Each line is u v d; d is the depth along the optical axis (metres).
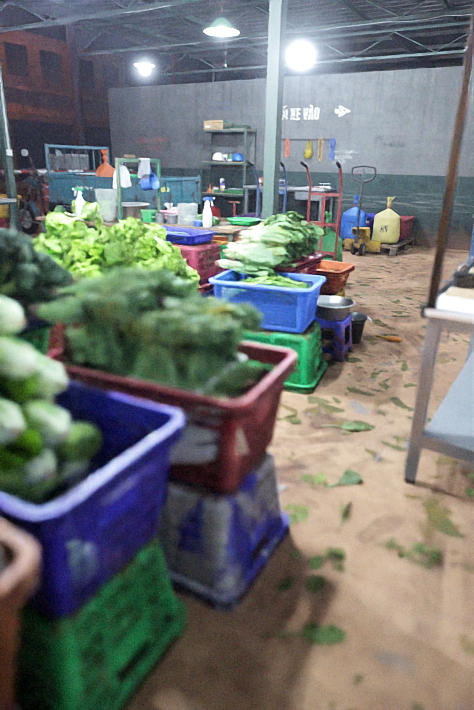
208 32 4.466
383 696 1.268
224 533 1.468
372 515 1.921
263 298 2.870
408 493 2.054
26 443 1.136
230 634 1.425
